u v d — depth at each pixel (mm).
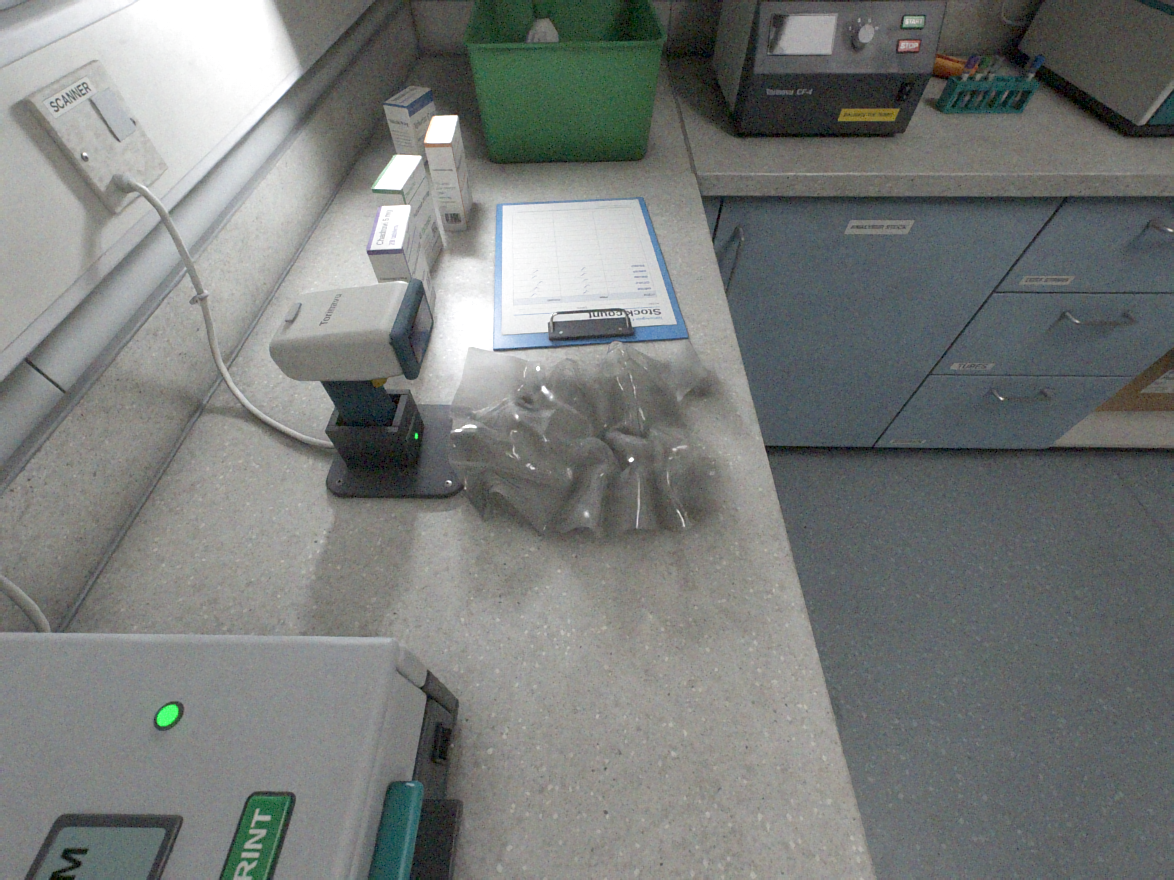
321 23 713
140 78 428
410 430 464
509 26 1022
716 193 870
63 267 367
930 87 1068
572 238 718
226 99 529
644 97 788
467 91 1066
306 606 403
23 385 375
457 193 694
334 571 421
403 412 446
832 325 1119
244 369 565
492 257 697
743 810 323
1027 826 1032
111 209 398
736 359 573
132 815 194
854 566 1370
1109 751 1111
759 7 813
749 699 361
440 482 464
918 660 1224
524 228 734
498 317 614
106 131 392
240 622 396
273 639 236
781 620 395
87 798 199
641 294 639
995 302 1064
